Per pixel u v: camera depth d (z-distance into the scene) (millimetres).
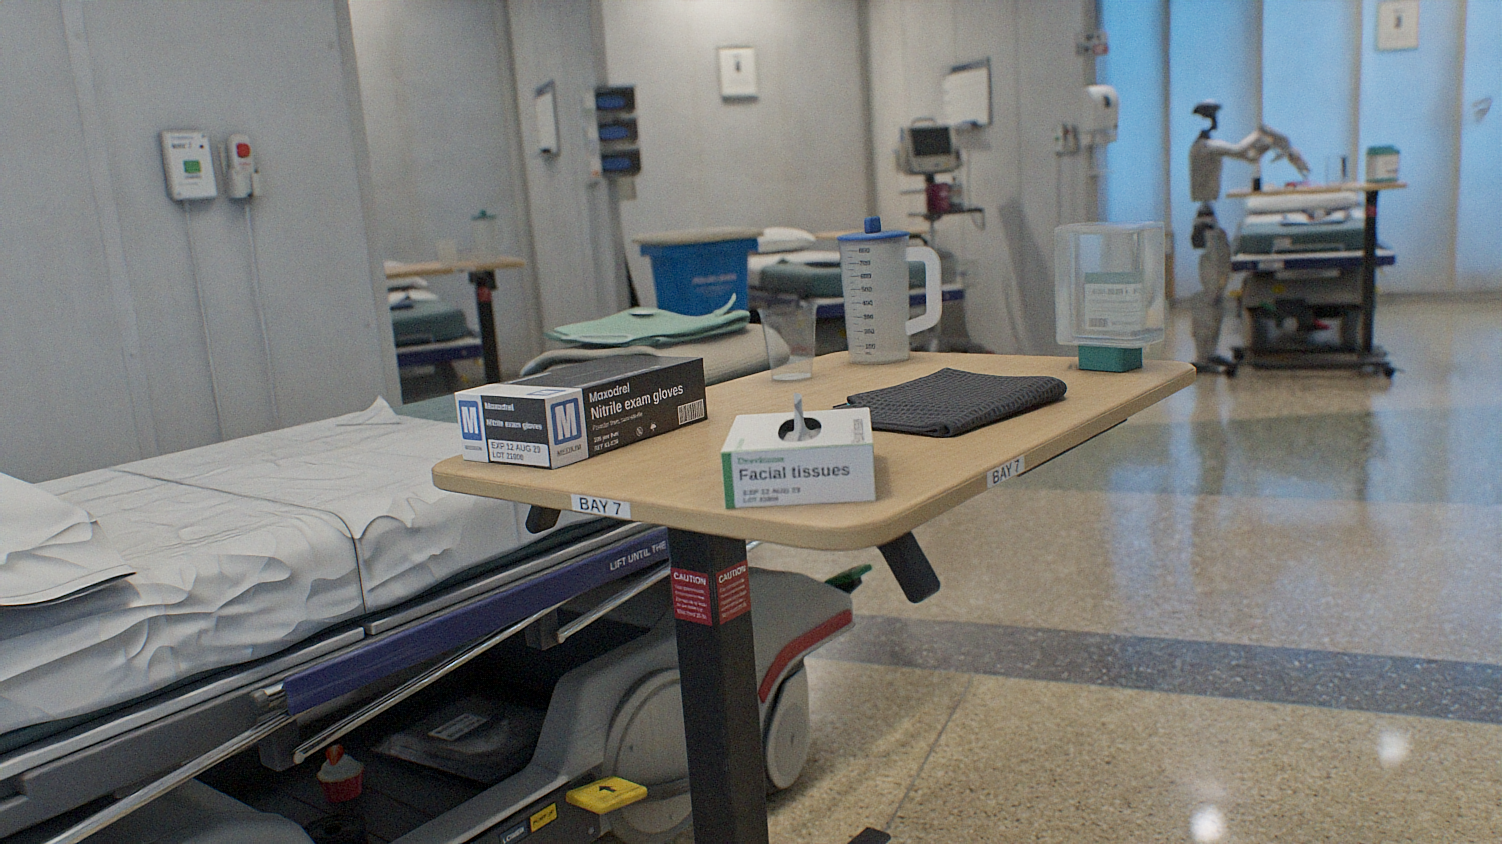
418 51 6691
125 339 2299
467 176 6899
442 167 6838
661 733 1847
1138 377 1361
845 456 919
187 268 2385
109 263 2266
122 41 2259
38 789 1121
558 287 6630
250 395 2508
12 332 2145
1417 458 4101
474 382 7093
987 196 6718
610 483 1043
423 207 6833
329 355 2646
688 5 7221
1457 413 4714
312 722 1983
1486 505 3533
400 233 6809
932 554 3453
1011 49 6318
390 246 6800
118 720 1187
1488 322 6884
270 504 1467
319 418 2638
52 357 2200
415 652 1382
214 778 1855
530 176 6899
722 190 7491
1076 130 5912
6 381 2143
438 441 1778
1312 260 5991
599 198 5571
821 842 1998
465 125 6850
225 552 1286
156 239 2333
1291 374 5758
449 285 6957
